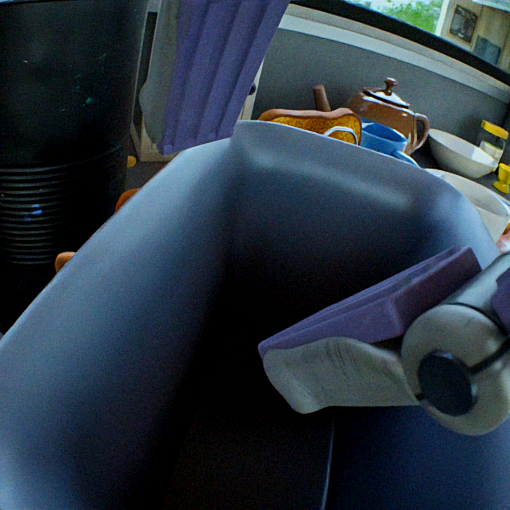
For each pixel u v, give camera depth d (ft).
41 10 0.378
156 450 0.456
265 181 0.690
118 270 0.332
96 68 0.482
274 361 0.191
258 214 0.721
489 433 0.300
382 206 0.672
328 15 1.822
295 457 0.670
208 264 0.561
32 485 0.178
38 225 0.569
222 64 0.180
